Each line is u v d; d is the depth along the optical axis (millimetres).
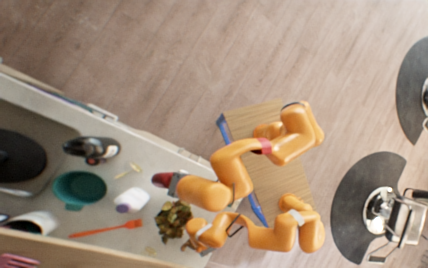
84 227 909
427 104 2938
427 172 3215
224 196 567
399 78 2684
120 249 972
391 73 2626
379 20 2434
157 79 1615
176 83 1670
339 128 2404
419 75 2834
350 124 2463
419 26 2720
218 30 1745
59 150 843
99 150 750
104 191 897
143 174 968
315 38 2124
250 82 1911
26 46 1338
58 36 1385
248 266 2155
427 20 2766
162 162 993
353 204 2643
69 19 1395
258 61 1915
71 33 1406
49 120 822
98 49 1464
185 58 1673
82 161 877
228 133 1891
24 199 828
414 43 2721
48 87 1245
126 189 949
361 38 2362
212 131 1831
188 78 1700
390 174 2856
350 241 2709
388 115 2703
